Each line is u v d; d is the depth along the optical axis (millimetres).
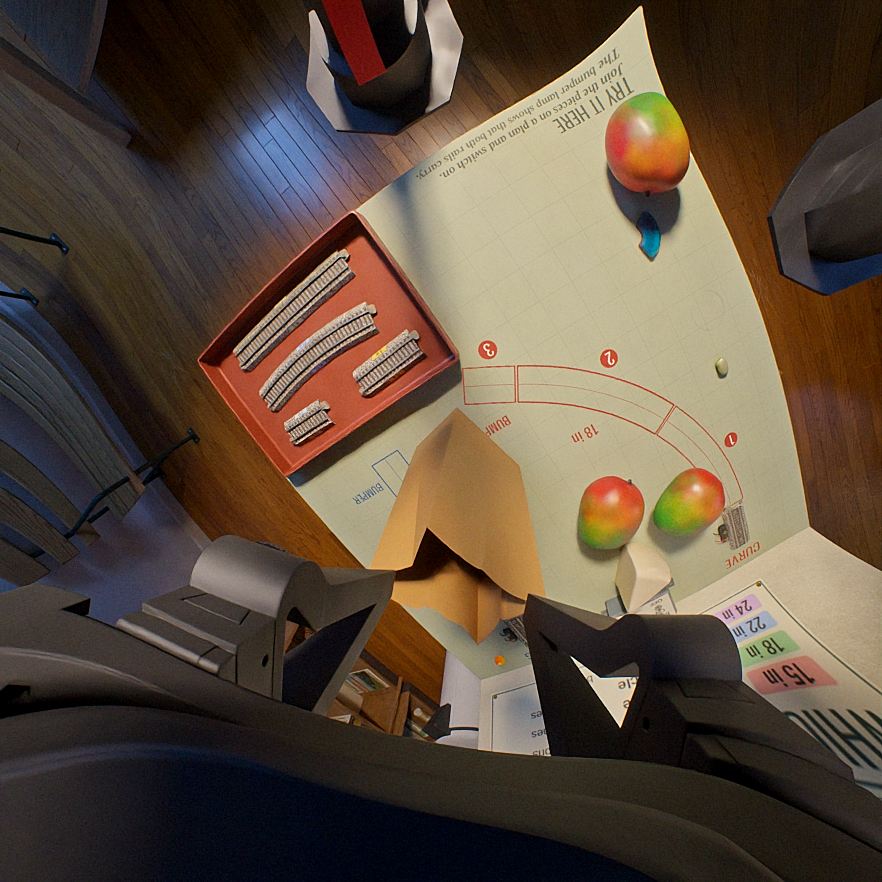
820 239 359
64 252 1307
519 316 476
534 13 872
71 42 963
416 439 558
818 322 1109
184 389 1518
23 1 954
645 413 505
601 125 365
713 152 955
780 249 381
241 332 517
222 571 58
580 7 859
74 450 1211
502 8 875
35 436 1231
